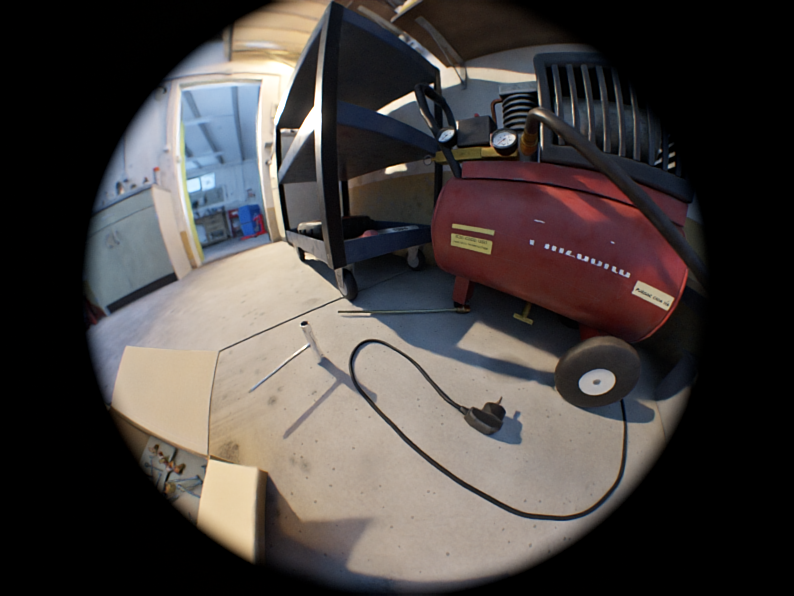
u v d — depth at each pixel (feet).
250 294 1.702
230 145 6.572
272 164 3.098
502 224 0.678
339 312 1.364
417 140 1.215
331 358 0.968
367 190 2.890
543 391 0.644
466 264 0.947
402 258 2.777
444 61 0.838
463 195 0.811
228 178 9.639
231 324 1.163
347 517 0.239
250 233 11.237
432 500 0.307
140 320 0.826
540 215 0.547
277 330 1.165
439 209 0.913
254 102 3.724
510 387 0.723
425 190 2.047
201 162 6.422
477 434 0.534
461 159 0.830
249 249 4.604
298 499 0.263
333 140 0.771
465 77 0.913
